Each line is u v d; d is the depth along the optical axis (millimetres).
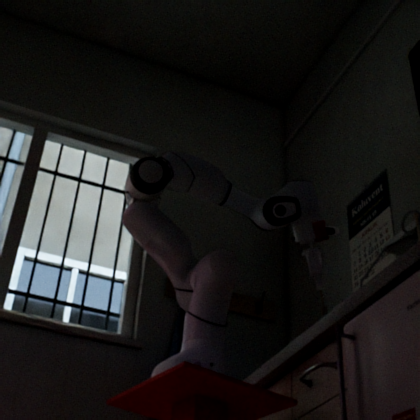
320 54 3775
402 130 2768
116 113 3575
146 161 1827
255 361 3099
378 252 2686
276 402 1631
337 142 3305
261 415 1711
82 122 3453
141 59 3866
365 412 1374
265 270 3402
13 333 2732
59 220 5320
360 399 1402
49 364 2722
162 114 3700
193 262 1898
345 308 1595
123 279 5195
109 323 4995
